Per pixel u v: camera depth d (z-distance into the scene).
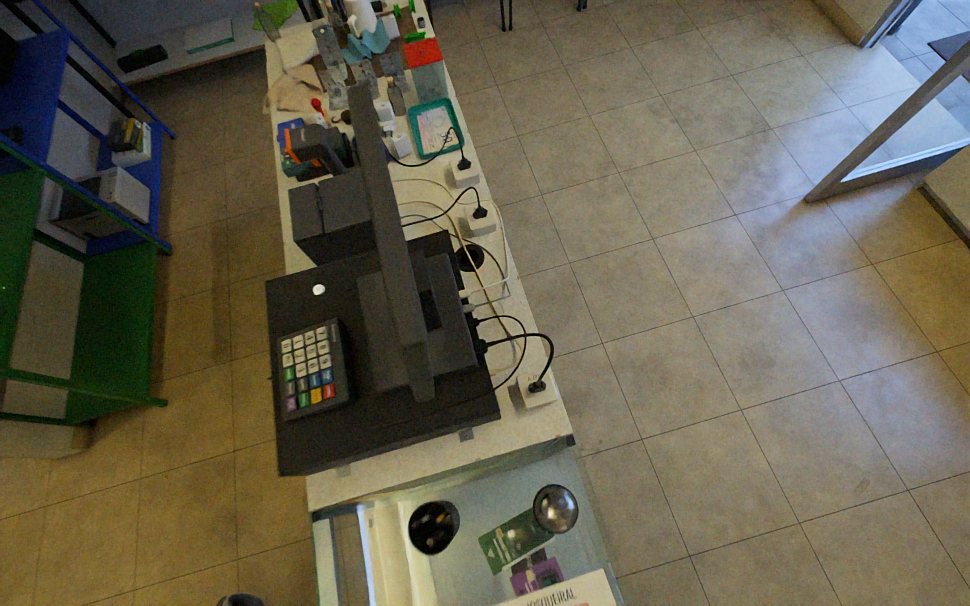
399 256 0.385
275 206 2.247
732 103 2.217
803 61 2.279
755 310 1.784
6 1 1.857
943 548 1.414
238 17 2.480
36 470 1.819
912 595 1.375
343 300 0.795
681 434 1.627
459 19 2.683
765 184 2.012
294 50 1.232
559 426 0.767
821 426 1.591
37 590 1.635
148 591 1.596
